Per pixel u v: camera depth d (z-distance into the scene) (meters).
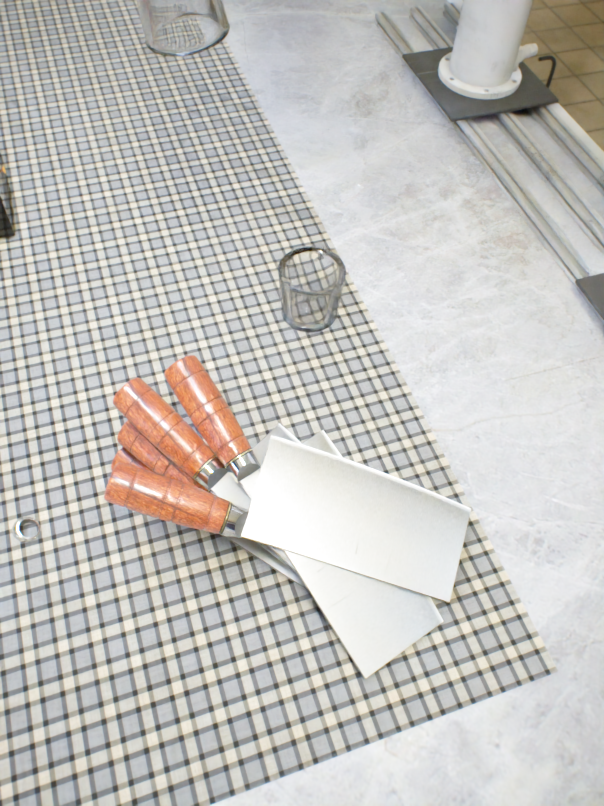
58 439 0.727
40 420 0.739
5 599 0.630
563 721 0.591
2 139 1.008
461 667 0.612
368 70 1.153
